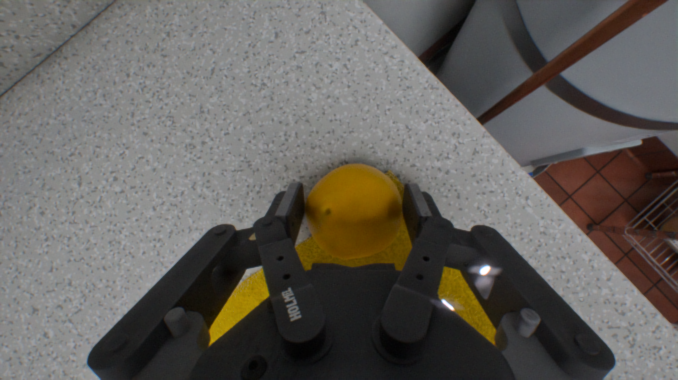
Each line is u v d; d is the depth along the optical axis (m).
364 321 0.075
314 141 0.214
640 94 0.363
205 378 0.062
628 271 1.042
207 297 0.094
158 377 0.067
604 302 0.196
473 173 0.207
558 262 0.199
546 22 0.387
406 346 0.062
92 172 0.221
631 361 0.192
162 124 0.221
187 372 0.069
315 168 0.212
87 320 0.212
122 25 0.229
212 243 0.103
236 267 0.113
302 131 0.215
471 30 0.599
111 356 0.065
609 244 1.052
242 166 0.215
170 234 0.214
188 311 0.084
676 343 0.192
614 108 0.408
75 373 0.209
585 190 1.071
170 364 0.070
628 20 0.245
